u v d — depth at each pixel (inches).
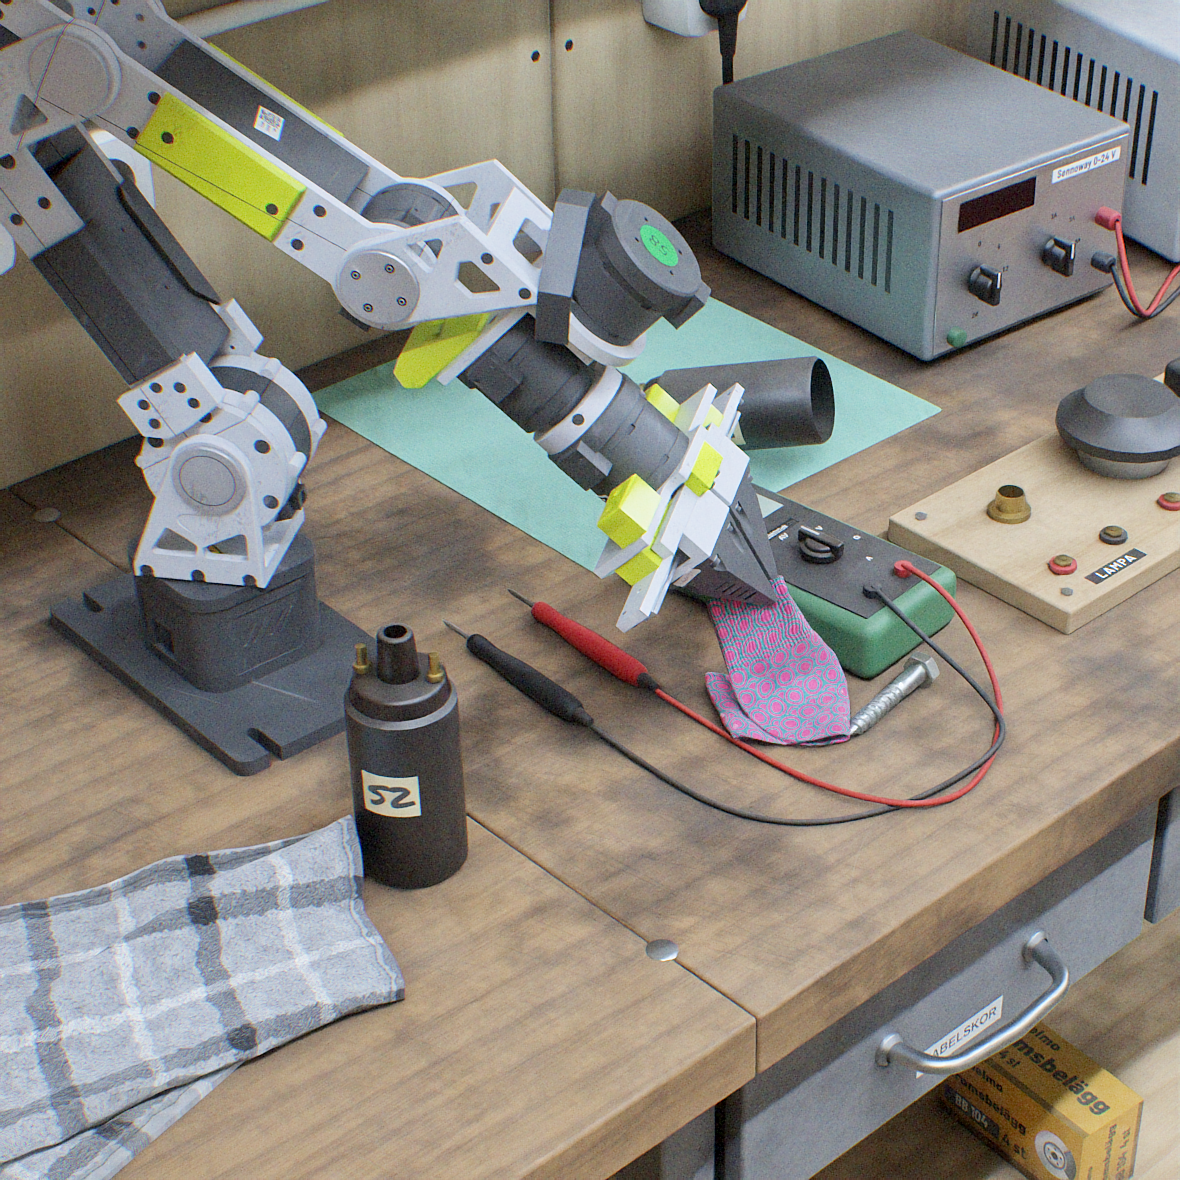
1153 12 76.01
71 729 55.98
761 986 49.93
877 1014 55.52
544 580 61.60
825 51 80.64
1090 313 74.31
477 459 66.15
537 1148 46.11
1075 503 64.08
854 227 70.74
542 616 59.67
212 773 54.87
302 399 55.23
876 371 70.91
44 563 61.44
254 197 50.06
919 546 62.84
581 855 53.06
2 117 49.60
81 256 51.30
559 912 51.54
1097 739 57.06
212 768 55.02
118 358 52.59
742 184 73.83
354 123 67.91
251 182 49.88
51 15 48.53
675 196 78.41
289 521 57.05
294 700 56.50
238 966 49.08
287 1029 47.70
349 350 70.89
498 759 55.66
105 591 59.80
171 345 52.39
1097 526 63.20
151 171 63.75
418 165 70.21
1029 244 71.29
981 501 63.99
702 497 54.04
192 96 49.71
